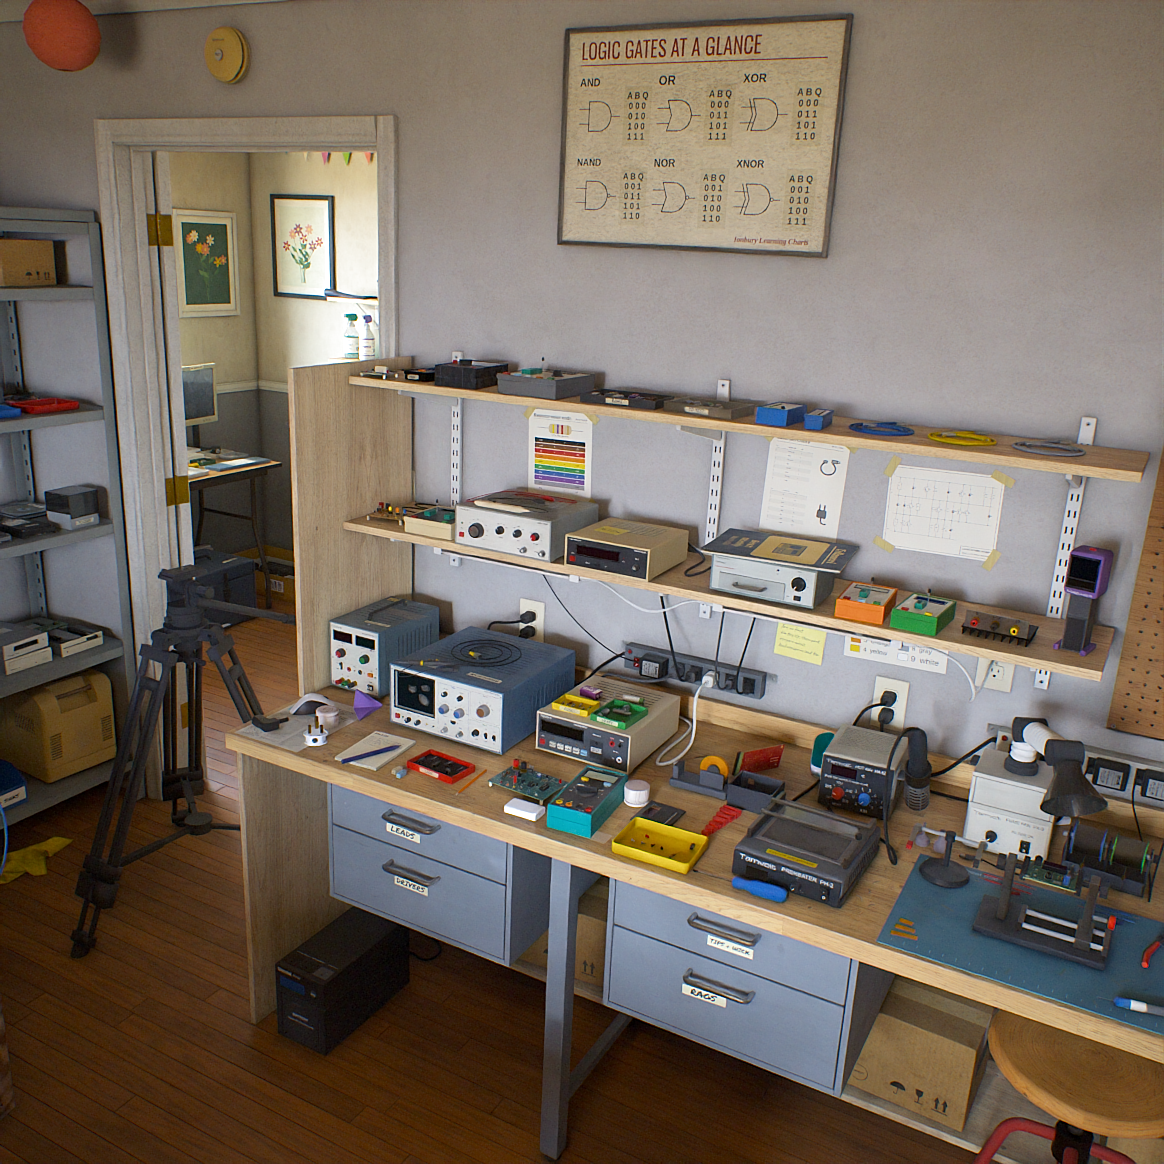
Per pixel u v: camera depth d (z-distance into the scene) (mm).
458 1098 2469
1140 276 1962
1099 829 2176
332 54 2664
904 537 2277
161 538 3457
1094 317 2012
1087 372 2040
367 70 2627
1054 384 2071
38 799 3356
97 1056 2544
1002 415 2129
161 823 3543
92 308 3282
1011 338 2088
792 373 2308
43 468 3573
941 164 2074
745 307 2322
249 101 2818
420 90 2571
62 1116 2369
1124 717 2128
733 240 2292
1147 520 2051
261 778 2525
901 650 2337
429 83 2556
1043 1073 1771
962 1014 2268
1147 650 2080
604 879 2727
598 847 2026
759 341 2325
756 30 2169
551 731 2365
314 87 2712
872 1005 2055
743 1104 2491
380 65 2607
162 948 2933
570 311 2522
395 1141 2344
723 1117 2451
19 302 3434
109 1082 2468
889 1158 2360
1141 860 1955
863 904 1887
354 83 2654
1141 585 2058
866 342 2219
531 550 2358
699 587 2242
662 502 2526
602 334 2497
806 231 2215
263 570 5540
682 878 1939
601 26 2326
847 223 2182
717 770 2222
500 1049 2625
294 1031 2605
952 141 2055
